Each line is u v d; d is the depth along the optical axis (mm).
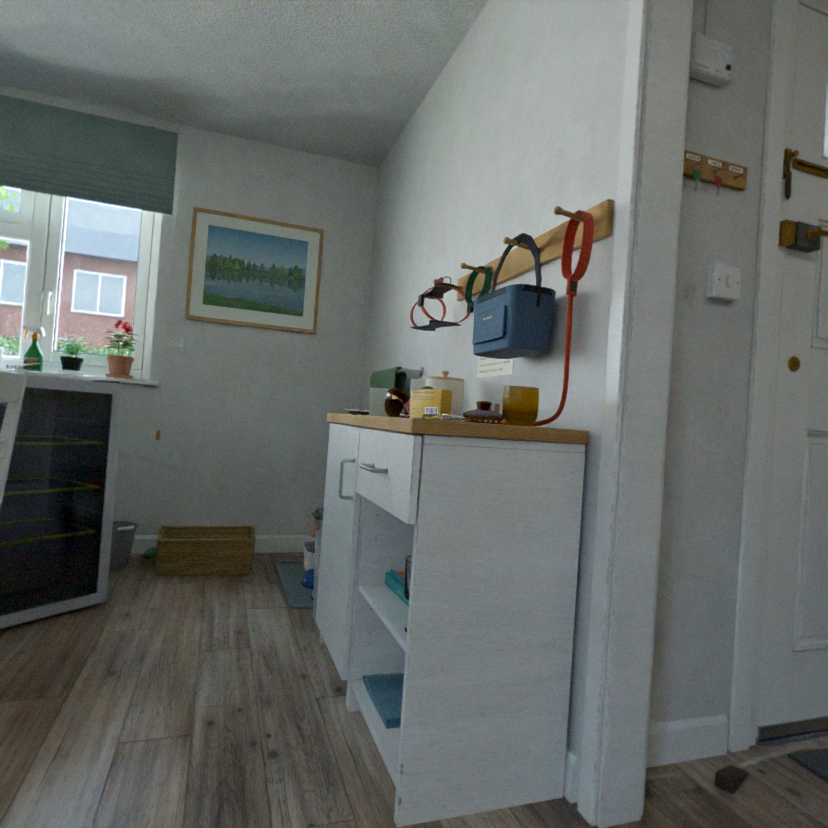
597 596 1148
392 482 1198
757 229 1453
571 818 1138
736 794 1253
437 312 2189
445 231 2169
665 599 1364
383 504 1250
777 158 1455
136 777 1170
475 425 1117
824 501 1554
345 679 1505
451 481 1111
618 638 1124
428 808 1100
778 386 1484
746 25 1436
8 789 1109
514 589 1159
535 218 1525
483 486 1134
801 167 1493
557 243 1380
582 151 1338
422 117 2552
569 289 1215
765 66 1458
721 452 1419
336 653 1584
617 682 1124
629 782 1136
